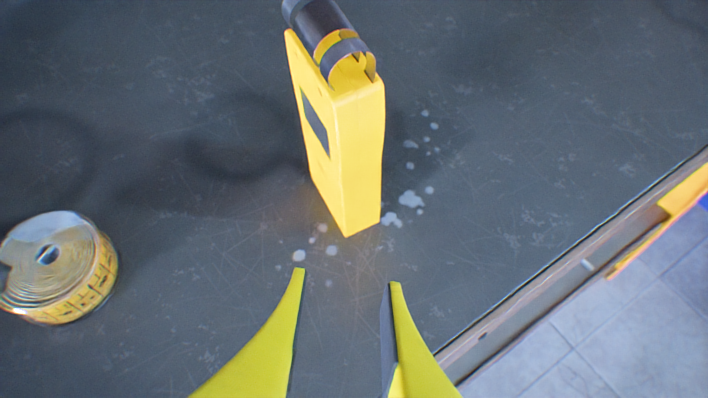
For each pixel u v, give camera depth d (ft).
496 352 2.930
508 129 1.309
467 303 1.089
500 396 3.647
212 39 1.494
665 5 1.512
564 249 1.144
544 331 3.863
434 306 1.088
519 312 3.039
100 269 1.070
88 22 1.541
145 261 1.156
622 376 3.694
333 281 1.121
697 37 1.446
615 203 1.197
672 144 1.274
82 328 1.085
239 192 1.238
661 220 3.310
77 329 1.084
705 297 3.961
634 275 4.060
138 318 1.092
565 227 1.170
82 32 1.521
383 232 1.176
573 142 1.284
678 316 3.895
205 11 1.553
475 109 1.344
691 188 3.094
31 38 1.513
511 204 1.203
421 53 1.446
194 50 1.475
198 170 1.273
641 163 1.249
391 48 1.459
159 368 1.040
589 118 1.319
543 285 1.149
